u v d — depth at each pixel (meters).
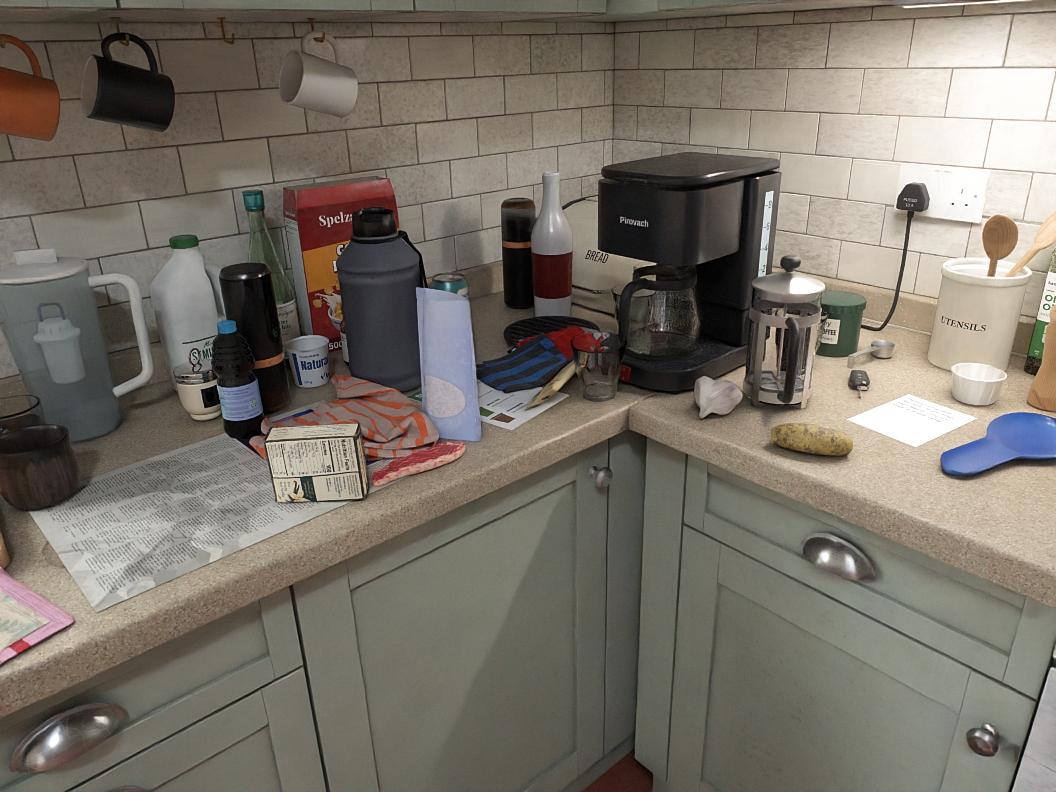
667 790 1.555
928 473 0.972
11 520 0.931
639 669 1.413
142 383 1.151
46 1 0.840
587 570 1.298
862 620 1.021
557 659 1.328
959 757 0.970
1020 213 1.282
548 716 1.359
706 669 1.277
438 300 1.080
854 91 1.428
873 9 1.364
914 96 1.353
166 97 1.042
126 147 1.210
